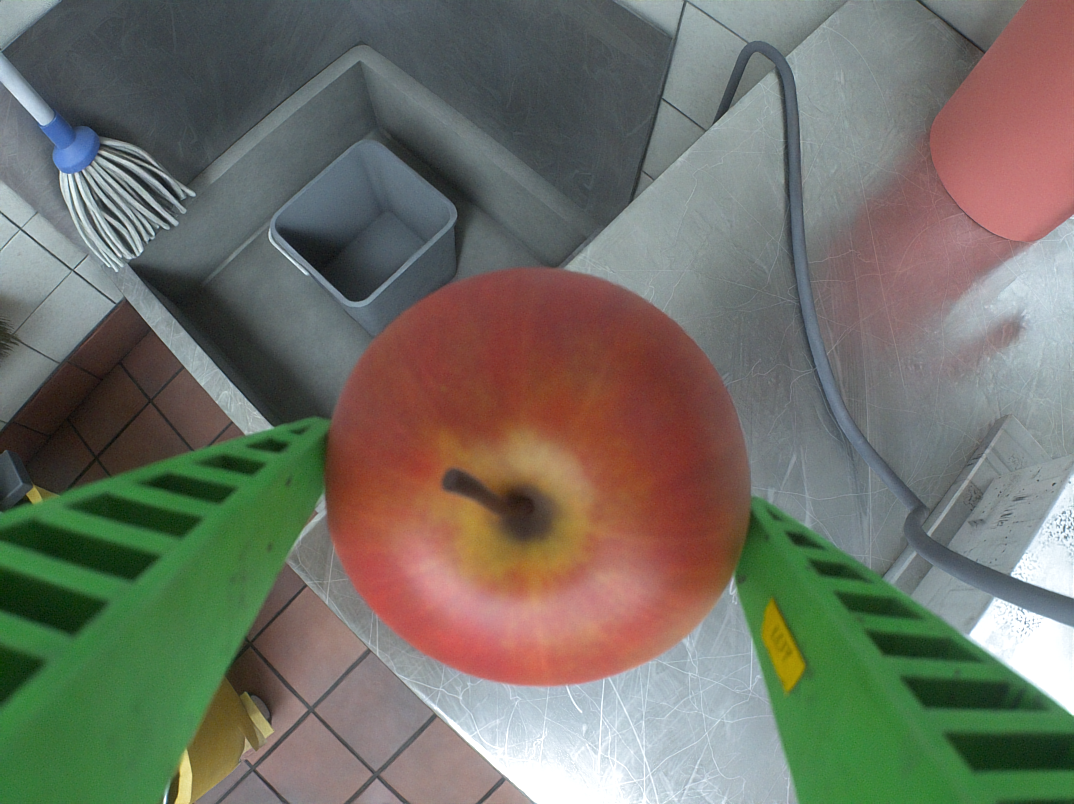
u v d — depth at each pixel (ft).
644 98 2.571
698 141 1.317
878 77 1.370
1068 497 0.849
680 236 1.262
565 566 0.302
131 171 3.074
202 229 3.926
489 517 0.309
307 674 3.865
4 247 2.953
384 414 0.312
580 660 0.314
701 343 1.212
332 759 3.745
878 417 1.182
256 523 0.268
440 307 0.323
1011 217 1.209
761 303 1.232
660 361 0.307
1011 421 1.130
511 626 0.305
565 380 0.294
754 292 1.237
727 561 0.316
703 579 0.306
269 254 4.323
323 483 0.372
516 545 0.309
